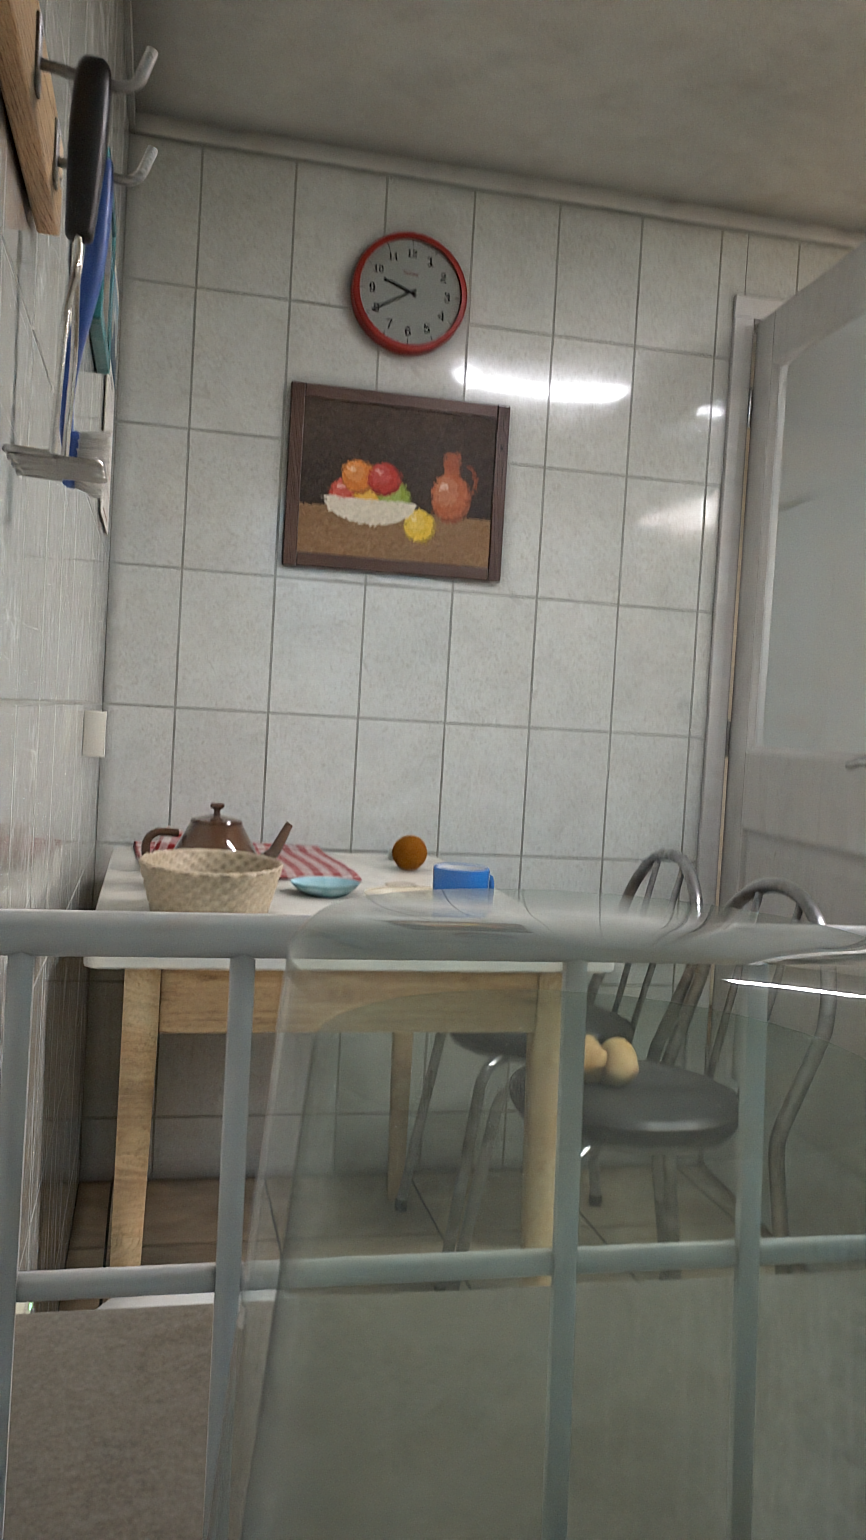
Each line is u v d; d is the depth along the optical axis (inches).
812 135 98.47
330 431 105.76
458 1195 87.31
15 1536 8.80
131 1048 60.95
